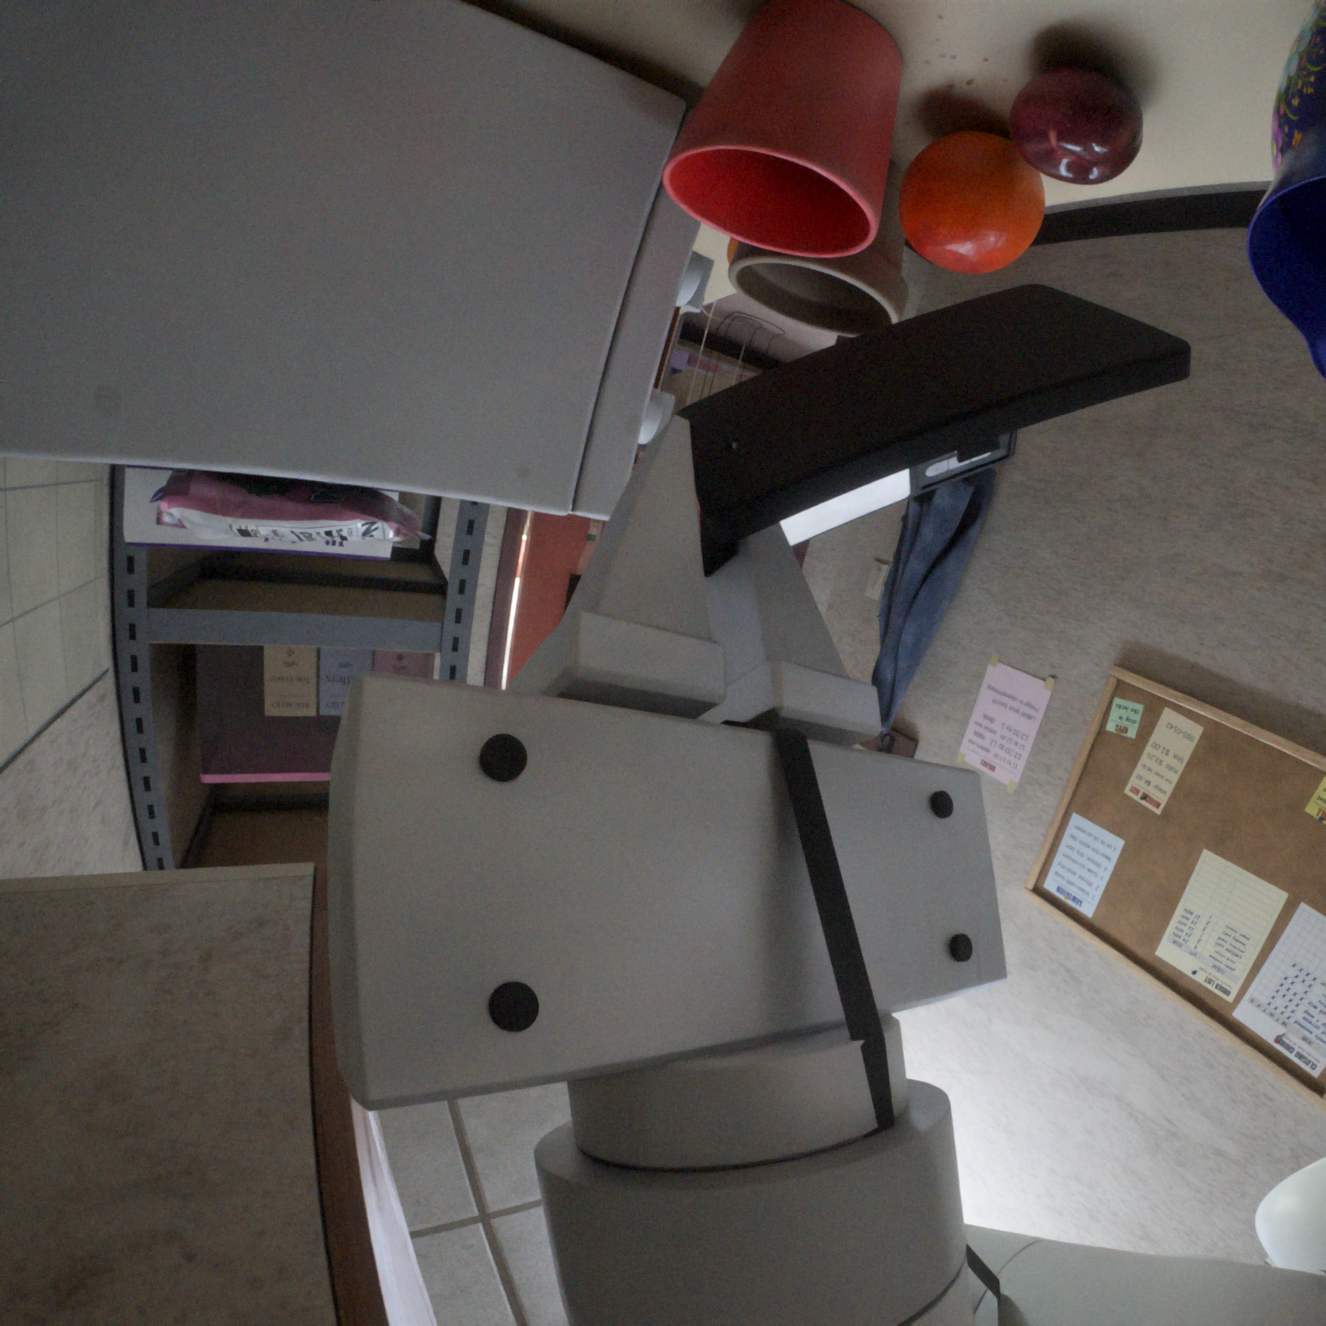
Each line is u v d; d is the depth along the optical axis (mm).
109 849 489
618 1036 82
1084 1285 136
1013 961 1693
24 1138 137
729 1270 76
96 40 87
